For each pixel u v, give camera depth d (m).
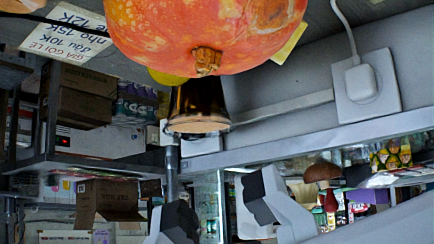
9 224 2.815
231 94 0.615
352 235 0.104
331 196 0.633
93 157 3.024
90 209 1.813
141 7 0.275
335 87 0.483
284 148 0.530
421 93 0.423
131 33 0.295
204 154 0.629
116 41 0.322
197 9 0.268
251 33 0.295
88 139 3.024
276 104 0.537
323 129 0.501
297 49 0.549
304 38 0.516
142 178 1.887
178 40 0.298
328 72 0.511
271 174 0.150
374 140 0.473
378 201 1.204
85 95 1.705
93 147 3.046
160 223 0.158
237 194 0.607
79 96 1.676
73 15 0.419
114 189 1.891
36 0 0.326
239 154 0.578
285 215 0.130
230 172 0.724
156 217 0.162
